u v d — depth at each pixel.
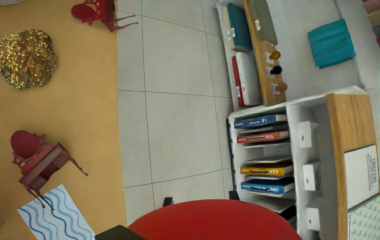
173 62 1.482
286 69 1.545
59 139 0.331
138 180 1.195
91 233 0.329
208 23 1.770
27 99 0.310
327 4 1.195
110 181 0.368
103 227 0.344
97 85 0.385
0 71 0.276
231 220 0.056
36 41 0.303
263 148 1.735
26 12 0.322
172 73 1.460
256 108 1.477
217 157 1.558
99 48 0.397
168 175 1.309
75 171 0.337
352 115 0.935
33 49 0.294
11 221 0.262
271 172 1.297
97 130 0.372
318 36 1.188
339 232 0.814
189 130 1.458
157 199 1.238
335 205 1.179
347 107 0.931
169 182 1.304
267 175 1.453
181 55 1.534
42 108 0.323
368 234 0.829
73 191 0.329
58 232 0.299
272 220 0.059
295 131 1.147
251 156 1.631
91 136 0.364
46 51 0.317
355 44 1.070
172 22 1.543
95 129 0.370
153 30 1.433
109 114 0.389
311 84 1.357
